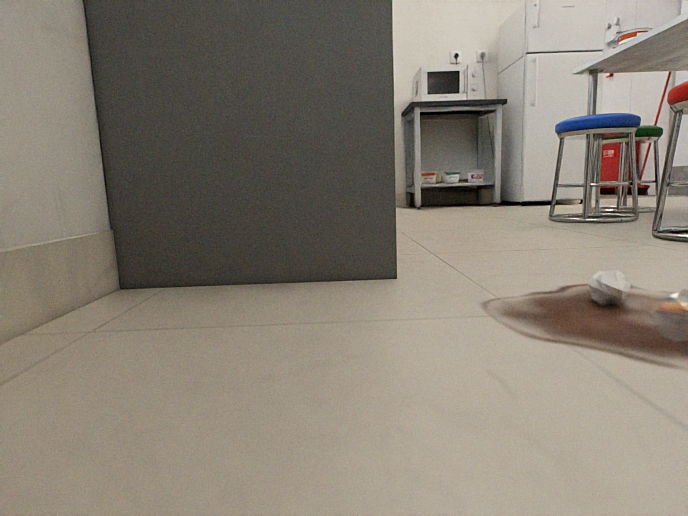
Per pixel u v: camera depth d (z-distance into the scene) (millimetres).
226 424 363
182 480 294
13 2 640
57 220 719
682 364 448
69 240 737
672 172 3929
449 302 712
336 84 846
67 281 728
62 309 712
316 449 324
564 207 3076
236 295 812
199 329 618
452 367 460
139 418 378
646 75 4689
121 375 469
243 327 619
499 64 3724
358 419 363
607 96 5366
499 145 3437
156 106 847
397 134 3897
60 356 532
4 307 591
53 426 370
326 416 370
